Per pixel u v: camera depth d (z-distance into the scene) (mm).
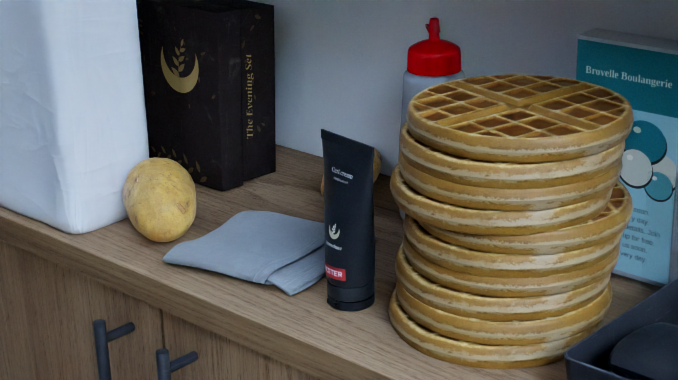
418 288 978
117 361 1247
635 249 1081
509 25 1197
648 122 1036
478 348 950
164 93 1355
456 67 1174
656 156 1040
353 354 982
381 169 1370
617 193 994
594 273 956
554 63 1174
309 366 1007
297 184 1349
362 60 1344
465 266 941
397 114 1331
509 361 949
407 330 988
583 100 982
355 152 1011
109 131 1224
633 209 1070
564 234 923
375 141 1365
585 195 921
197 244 1154
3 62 1220
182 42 1313
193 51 1305
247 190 1335
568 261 934
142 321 1195
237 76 1305
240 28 1297
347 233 1027
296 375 1055
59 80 1169
